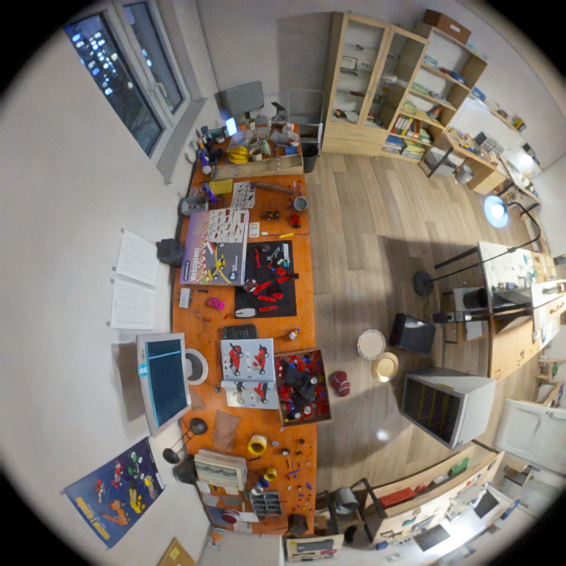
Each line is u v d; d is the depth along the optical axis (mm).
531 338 946
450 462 1143
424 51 527
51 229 272
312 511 734
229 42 803
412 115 1400
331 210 1983
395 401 1578
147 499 355
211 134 1278
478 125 1261
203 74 976
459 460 1129
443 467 1137
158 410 549
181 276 1005
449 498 624
